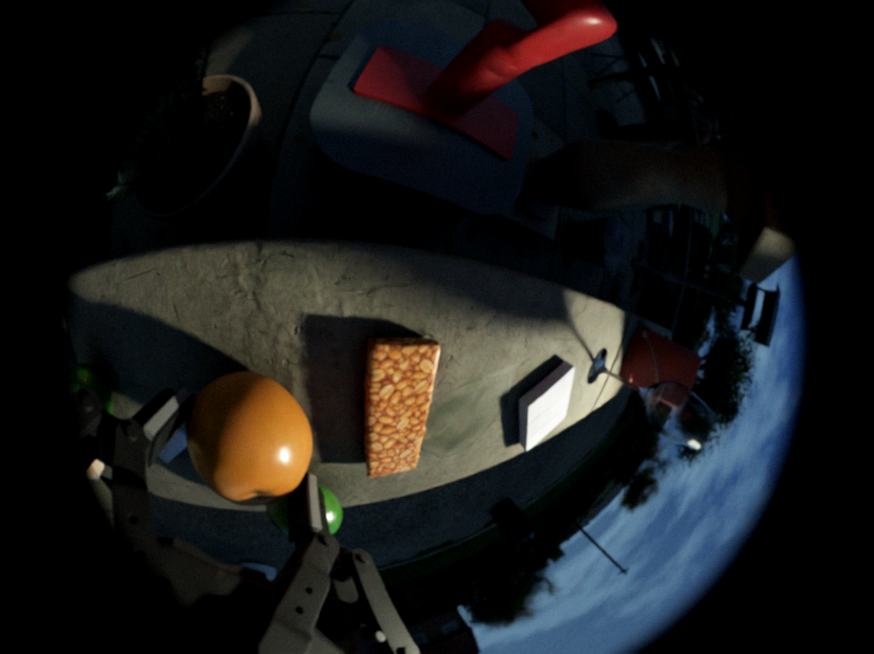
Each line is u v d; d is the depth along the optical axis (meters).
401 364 0.120
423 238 0.654
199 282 0.067
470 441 0.209
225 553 0.597
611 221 0.752
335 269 0.101
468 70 0.154
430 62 0.202
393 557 1.476
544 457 1.771
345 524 0.909
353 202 0.467
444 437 0.188
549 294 0.179
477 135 0.305
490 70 0.143
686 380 0.258
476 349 0.163
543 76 0.497
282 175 0.398
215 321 0.078
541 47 0.076
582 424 2.003
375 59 0.165
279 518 0.090
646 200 0.296
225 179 0.194
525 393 0.220
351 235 0.559
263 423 0.065
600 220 0.719
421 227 0.619
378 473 0.148
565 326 0.210
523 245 0.833
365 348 0.125
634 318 0.354
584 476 5.616
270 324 0.095
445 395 0.167
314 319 0.105
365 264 0.107
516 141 0.347
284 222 0.458
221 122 0.140
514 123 0.316
